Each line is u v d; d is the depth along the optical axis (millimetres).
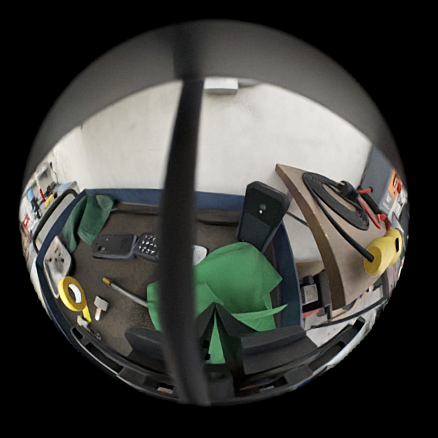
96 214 246
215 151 262
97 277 144
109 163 298
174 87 158
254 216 173
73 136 190
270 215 151
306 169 246
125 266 179
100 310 89
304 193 154
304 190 162
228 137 236
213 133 233
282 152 235
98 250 175
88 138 220
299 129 187
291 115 171
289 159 242
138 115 201
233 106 186
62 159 255
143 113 199
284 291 144
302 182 185
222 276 156
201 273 153
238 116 200
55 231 160
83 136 208
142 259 197
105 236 205
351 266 59
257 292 139
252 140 232
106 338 57
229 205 287
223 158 271
